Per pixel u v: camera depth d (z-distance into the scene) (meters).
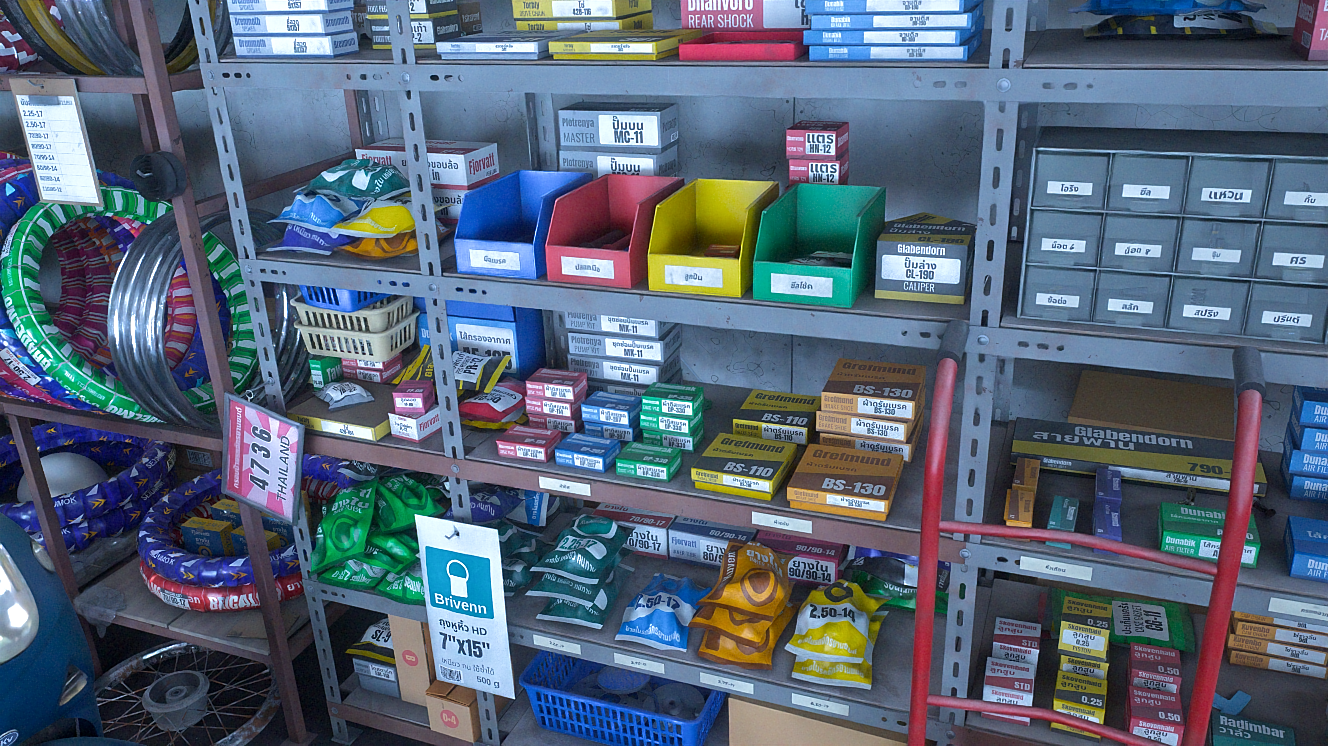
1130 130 1.486
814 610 1.899
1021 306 1.501
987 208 1.433
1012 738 1.727
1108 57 1.373
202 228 2.026
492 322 2.205
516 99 2.726
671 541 2.220
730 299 1.631
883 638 1.970
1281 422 2.316
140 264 2.007
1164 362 1.418
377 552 2.155
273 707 2.477
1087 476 1.779
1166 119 2.182
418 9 1.820
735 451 1.837
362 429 2.010
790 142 1.829
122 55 1.863
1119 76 1.312
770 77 1.476
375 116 2.283
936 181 2.403
